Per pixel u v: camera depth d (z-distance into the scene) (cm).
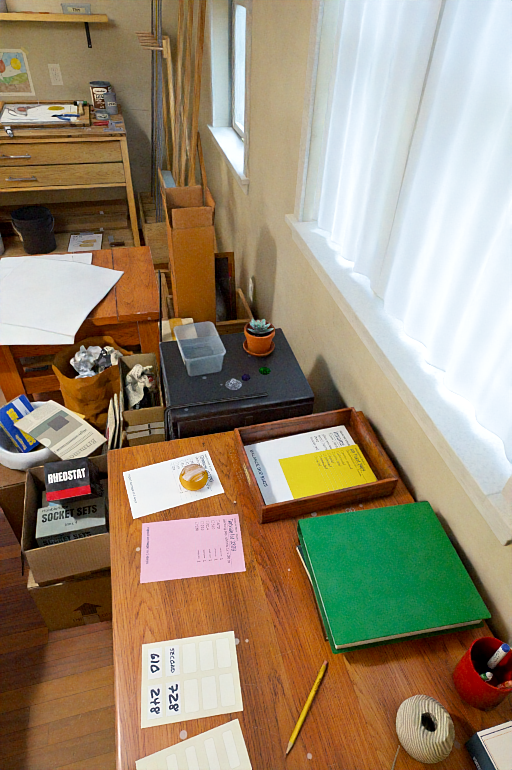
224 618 97.6
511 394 91.9
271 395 135.7
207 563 105.9
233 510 116.0
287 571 105.2
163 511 115.4
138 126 356.1
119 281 223.5
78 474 140.2
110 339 210.4
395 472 125.7
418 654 93.8
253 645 94.1
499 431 97.1
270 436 132.1
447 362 110.6
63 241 355.1
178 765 80.4
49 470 139.3
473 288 98.8
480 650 90.0
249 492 119.9
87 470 140.8
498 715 87.0
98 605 163.5
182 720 84.9
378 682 90.1
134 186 381.4
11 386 216.0
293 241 187.3
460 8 89.6
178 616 97.7
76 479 139.7
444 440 99.7
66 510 149.8
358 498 117.4
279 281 212.8
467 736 84.6
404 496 120.3
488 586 99.3
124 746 82.2
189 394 135.2
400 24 107.8
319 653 93.4
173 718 85.1
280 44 172.9
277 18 172.5
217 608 99.0
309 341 184.9
